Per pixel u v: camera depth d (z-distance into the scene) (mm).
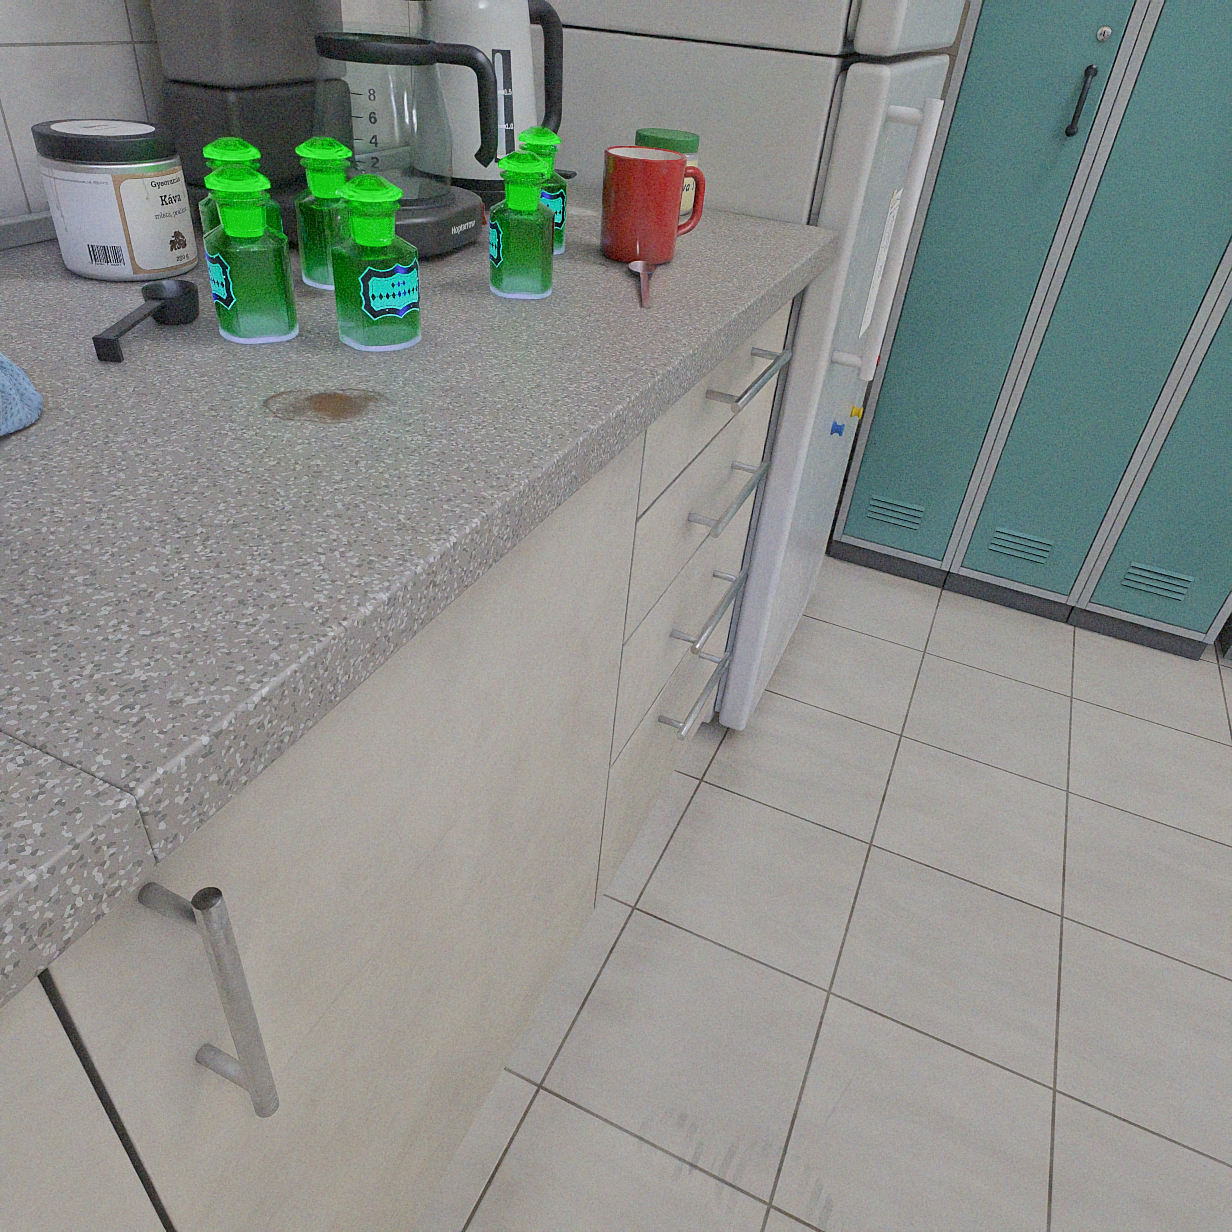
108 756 314
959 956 1325
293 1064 549
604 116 1182
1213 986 1316
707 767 1606
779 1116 1117
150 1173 447
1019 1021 1247
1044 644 2001
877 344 1218
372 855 561
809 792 1574
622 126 1179
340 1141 651
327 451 518
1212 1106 1169
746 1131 1099
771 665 1701
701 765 1609
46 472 473
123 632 370
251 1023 406
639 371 662
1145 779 1667
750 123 1113
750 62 1080
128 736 322
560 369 653
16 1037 339
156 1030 416
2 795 296
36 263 763
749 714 1621
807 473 1377
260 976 484
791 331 1233
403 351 659
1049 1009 1265
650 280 865
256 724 349
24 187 800
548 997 1223
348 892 547
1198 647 1976
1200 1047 1235
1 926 267
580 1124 1091
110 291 719
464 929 755
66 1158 386
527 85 1027
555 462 534
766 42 1062
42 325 646
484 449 536
